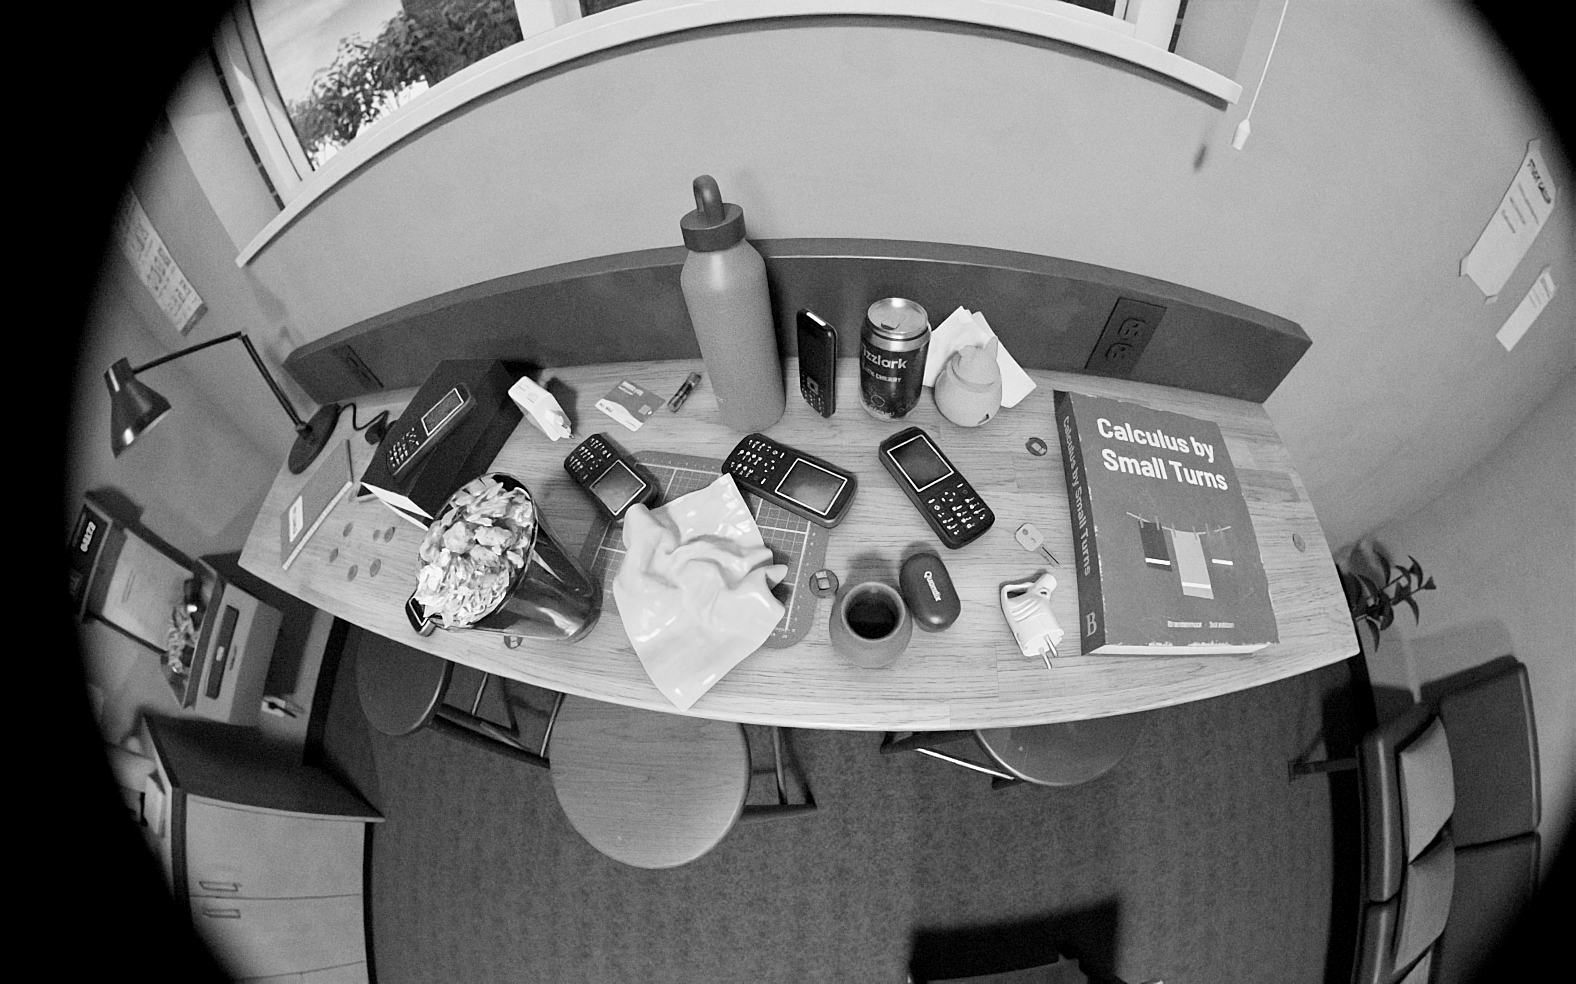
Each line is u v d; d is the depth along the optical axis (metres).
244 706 0.438
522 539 0.248
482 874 0.798
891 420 0.463
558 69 0.241
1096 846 0.943
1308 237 0.317
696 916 0.848
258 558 0.340
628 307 0.454
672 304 0.454
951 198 0.385
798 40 0.254
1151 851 0.908
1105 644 0.305
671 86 0.281
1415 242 0.241
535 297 0.426
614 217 0.394
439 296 0.429
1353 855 0.685
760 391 0.419
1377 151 0.185
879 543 0.399
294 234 0.262
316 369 0.452
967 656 0.345
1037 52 0.247
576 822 0.459
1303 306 0.401
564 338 0.485
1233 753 1.036
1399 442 0.584
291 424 0.641
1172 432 0.421
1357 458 0.661
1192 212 0.346
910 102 0.303
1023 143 0.325
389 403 0.516
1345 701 1.047
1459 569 0.637
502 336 0.470
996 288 0.429
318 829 0.499
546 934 0.735
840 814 1.034
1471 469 0.600
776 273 0.425
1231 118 0.243
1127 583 0.331
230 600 0.459
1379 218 0.248
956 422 0.448
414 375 0.510
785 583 0.375
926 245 0.423
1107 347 0.474
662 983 0.712
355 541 0.377
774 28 0.244
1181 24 0.235
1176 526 0.359
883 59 0.269
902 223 0.414
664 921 0.828
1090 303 0.430
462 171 0.302
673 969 0.744
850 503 0.405
